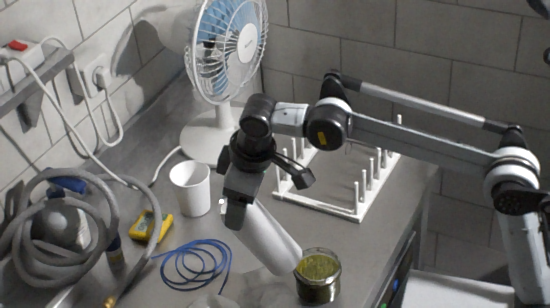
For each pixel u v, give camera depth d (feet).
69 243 4.862
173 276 4.743
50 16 4.707
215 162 5.477
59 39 4.567
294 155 5.283
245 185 3.718
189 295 4.618
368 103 7.048
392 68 6.696
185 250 4.879
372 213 5.050
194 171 5.153
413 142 3.464
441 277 4.937
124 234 5.053
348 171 5.386
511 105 6.374
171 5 5.809
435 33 6.299
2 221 4.775
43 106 4.842
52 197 4.711
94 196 5.360
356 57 6.803
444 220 7.474
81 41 5.009
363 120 3.463
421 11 6.239
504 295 4.797
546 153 6.496
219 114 5.553
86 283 4.749
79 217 4.825
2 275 4.620
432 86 6.617
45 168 4.668
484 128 3.444
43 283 4.466
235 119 5.735
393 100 3.487
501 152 3.403
